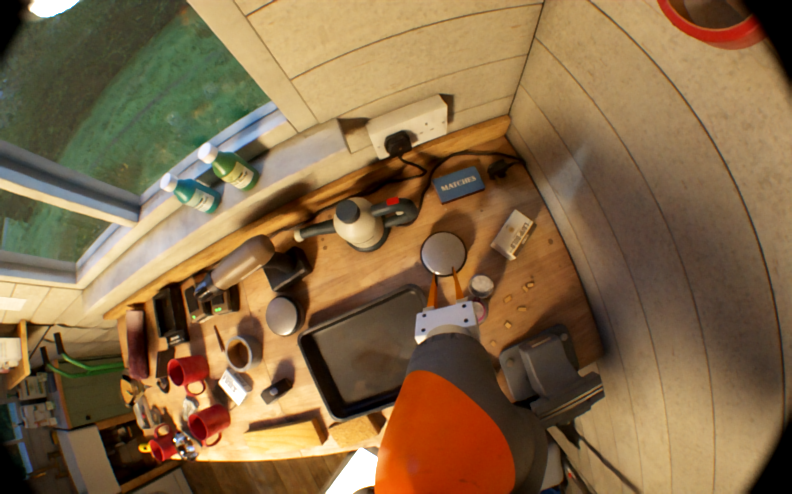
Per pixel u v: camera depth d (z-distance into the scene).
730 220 0.139
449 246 0.531
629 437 0.390
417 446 0.160
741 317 0.137
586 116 0.312
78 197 0.268
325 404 0.523
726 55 0.080
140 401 0.658
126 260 0.446
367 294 0.588
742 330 0.135
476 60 0.356
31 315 0.402
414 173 0.621
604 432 0.513
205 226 0.412
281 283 0.581
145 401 0.644
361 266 0.602
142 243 0.440
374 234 0.531
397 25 0.263
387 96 0.388
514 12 0.269
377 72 0.332
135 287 0.627
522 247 0.503
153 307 0.709
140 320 0.674
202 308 0.614
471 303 0.350
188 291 0.624
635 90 0.204
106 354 1.331
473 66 0.369
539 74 0.364
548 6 0.250
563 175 0.443
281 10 0.197
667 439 0.262
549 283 0.521
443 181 0.583
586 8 0.197
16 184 0.153
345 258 0.612
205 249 0.614
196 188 0.349
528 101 0.440
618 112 0.248
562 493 1.042
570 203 0.457
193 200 0.351
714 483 0.131
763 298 0.107
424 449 0.156
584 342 0.481
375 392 0.541
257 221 0.595
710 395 0.178
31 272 0.310
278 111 0.371
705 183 0.161
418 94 0.404
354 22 0.243
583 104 0.305
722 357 0.163
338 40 0.261
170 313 0.628
